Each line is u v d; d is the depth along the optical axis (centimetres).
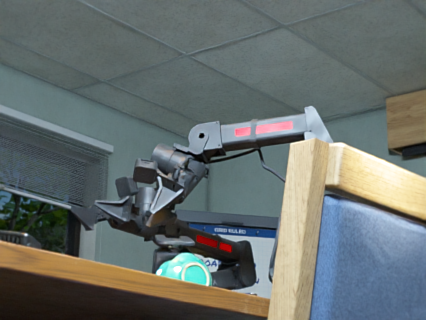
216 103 544.3
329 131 565.7
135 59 484.5
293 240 100.4
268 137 195.3
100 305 137.4
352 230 103.8
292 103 541.6
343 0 414.5
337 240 102.0
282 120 195.8
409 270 112.2
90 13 432.9
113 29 449.5
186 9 427.2
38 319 156.3
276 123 196.0
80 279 118.9
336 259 101.6
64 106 524.0
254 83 513.1
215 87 520.0
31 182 489.2
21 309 144.7
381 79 502.7
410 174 113.3
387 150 536.3
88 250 526.2
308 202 100.7
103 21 441.1
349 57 475.4
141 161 194.6
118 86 521.5
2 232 124.3
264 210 581.8
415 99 515.5
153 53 476.5
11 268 111.1
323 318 100.0
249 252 234.2
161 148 198.8
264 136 195.5
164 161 197.5
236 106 548.3
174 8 426.4
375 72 493.5
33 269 113.5
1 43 467.2
